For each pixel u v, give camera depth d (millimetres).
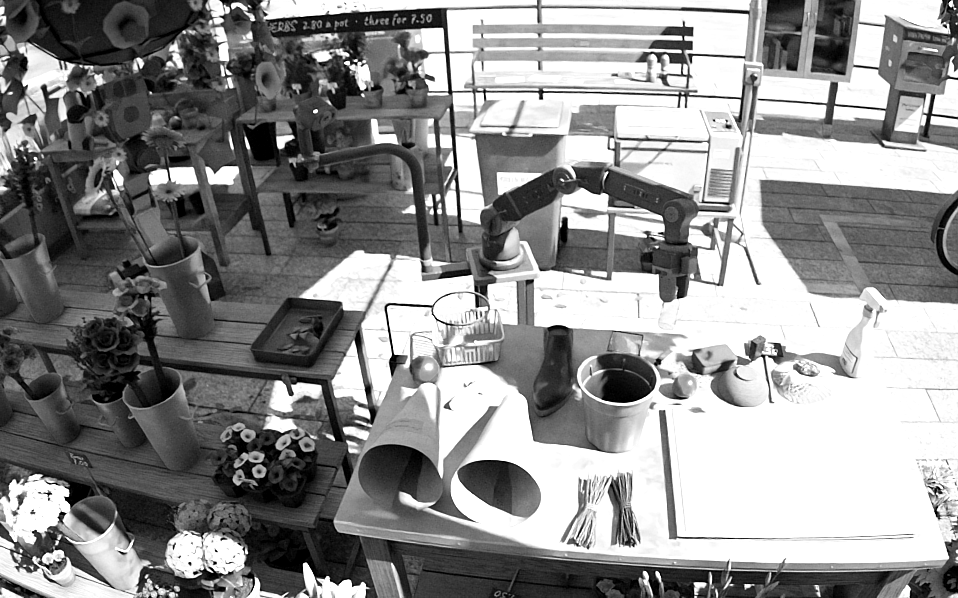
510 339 1705
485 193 3386
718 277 3402
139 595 1564
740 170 3626
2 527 1885
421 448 1215
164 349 1878
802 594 1612
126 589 1718
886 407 1394
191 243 1890
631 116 3220
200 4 690
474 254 2012
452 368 1622
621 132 3064
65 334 1967
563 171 1606
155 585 1741
